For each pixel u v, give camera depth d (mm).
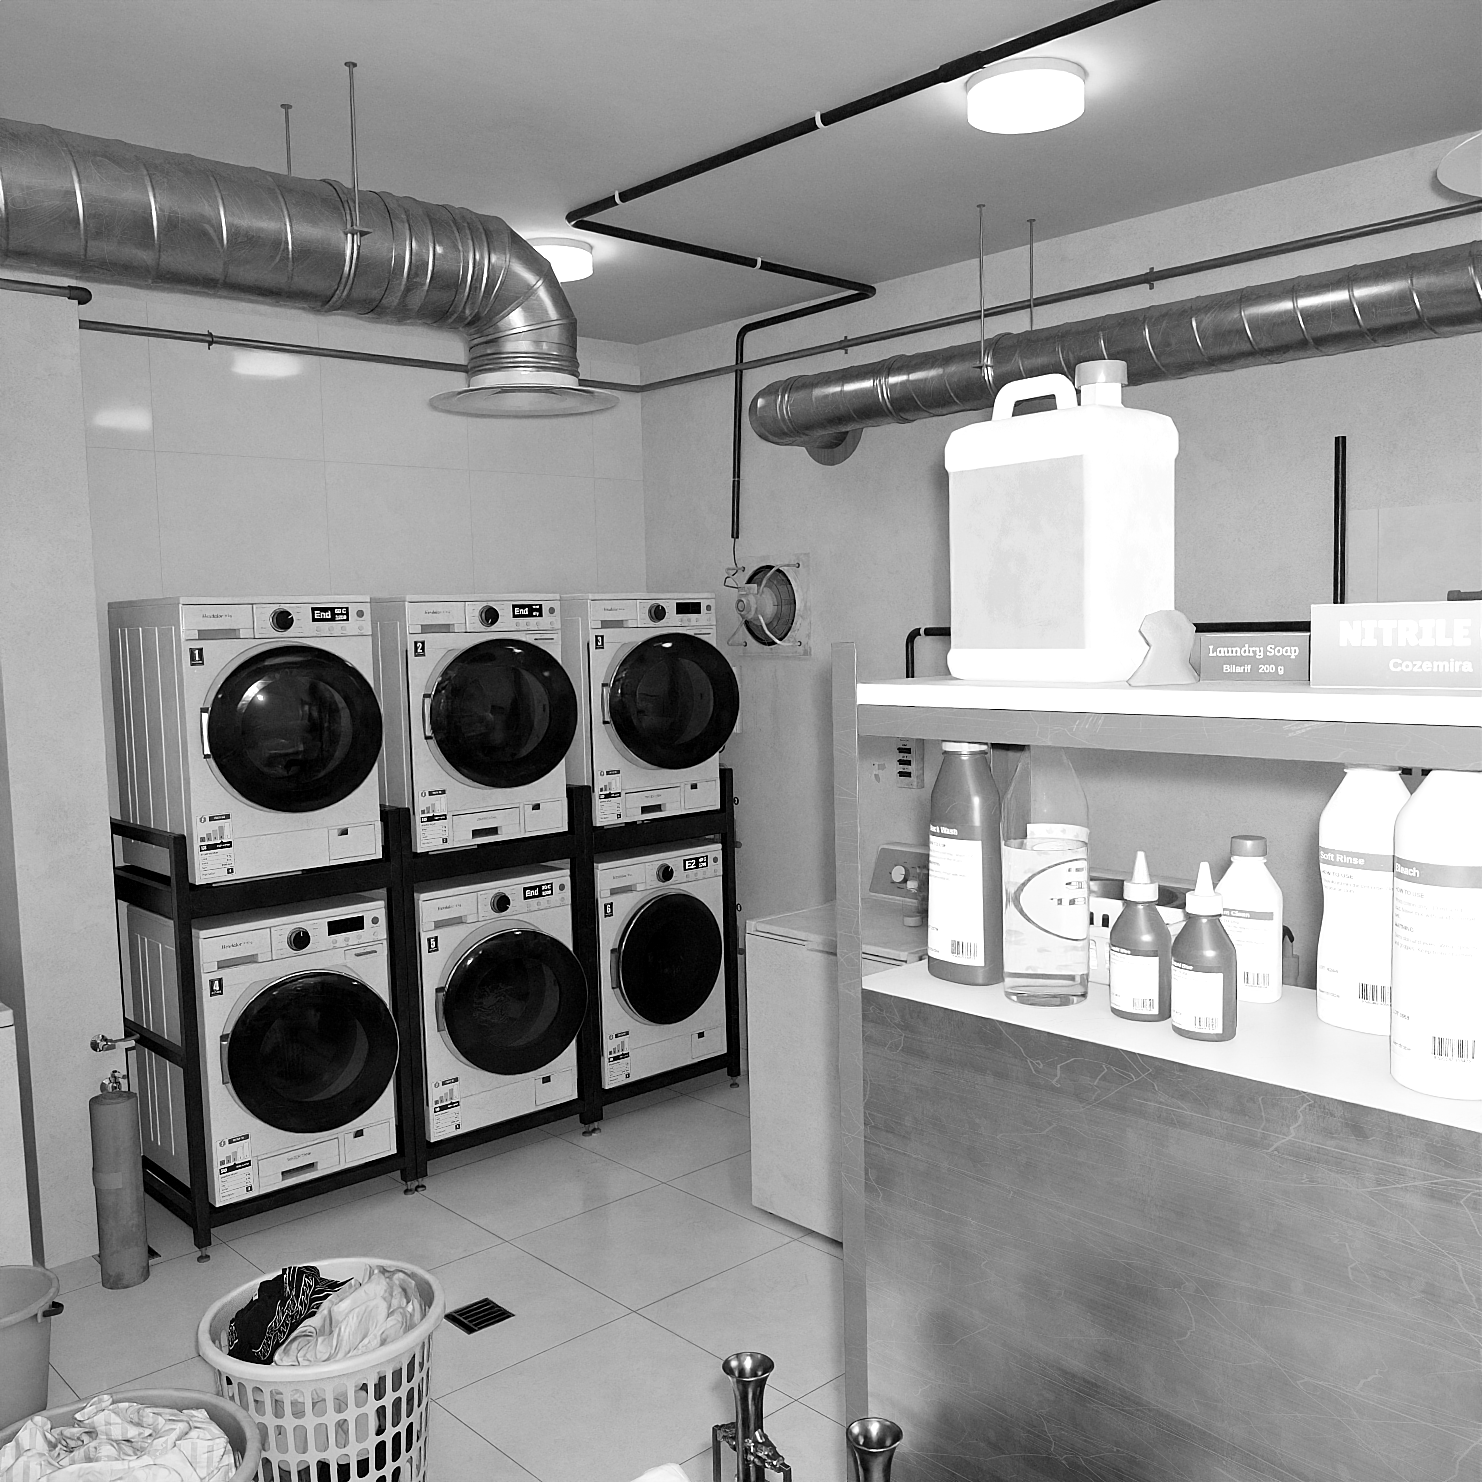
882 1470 1201
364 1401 2643
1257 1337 1098
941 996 1346
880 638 5075
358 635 4443
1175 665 1200
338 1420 2625
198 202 2733
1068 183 3850
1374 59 3016
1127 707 1144
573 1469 3068
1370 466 3749
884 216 4128
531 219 4066
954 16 2755
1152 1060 1149
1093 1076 1193
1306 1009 1270
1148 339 3706
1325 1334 1057
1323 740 1026
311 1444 2587
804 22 2766
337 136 3337
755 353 5432
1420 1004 1033
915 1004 1334
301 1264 2965
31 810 4013
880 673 5088
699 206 3982
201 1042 4133
